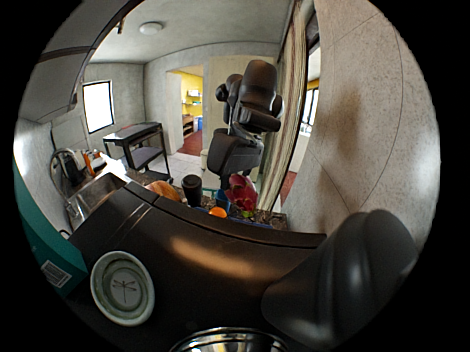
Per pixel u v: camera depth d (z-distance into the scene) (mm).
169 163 2547
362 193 116
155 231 141
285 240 142
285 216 469
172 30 881
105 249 84
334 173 222
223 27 951
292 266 103
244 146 238
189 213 183
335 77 196
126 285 54
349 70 128
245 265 113
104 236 101
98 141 1464
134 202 180
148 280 65
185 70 3266
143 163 1224
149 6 300
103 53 676
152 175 1800
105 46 553
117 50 831
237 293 80
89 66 688
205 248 132
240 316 54
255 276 99
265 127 194
